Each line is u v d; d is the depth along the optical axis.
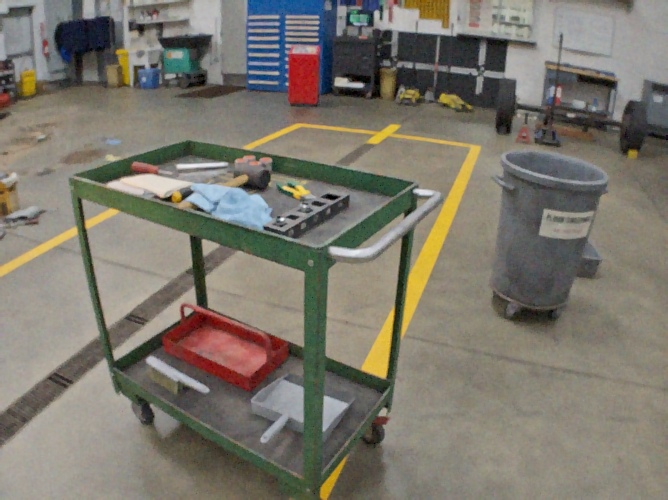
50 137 5.699
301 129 5.903
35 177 4.157
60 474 1.358
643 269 2.777
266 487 1.404
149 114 6.877
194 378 1.554
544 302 2.139
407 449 1.557
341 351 2.038
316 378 0.981
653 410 1.655
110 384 1.778
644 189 4.394
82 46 9.947
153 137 5.497
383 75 8.230
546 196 1.914
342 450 1.242
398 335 1.388
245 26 9.233
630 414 1.649
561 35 5.178
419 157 4.883
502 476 1.437
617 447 1.504
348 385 1.554
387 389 1.464
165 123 6.235
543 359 1.989
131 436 1.549
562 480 1.399
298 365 1.638
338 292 2.470
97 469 1.401
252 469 1.465
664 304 2.390
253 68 8.800
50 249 2.810
